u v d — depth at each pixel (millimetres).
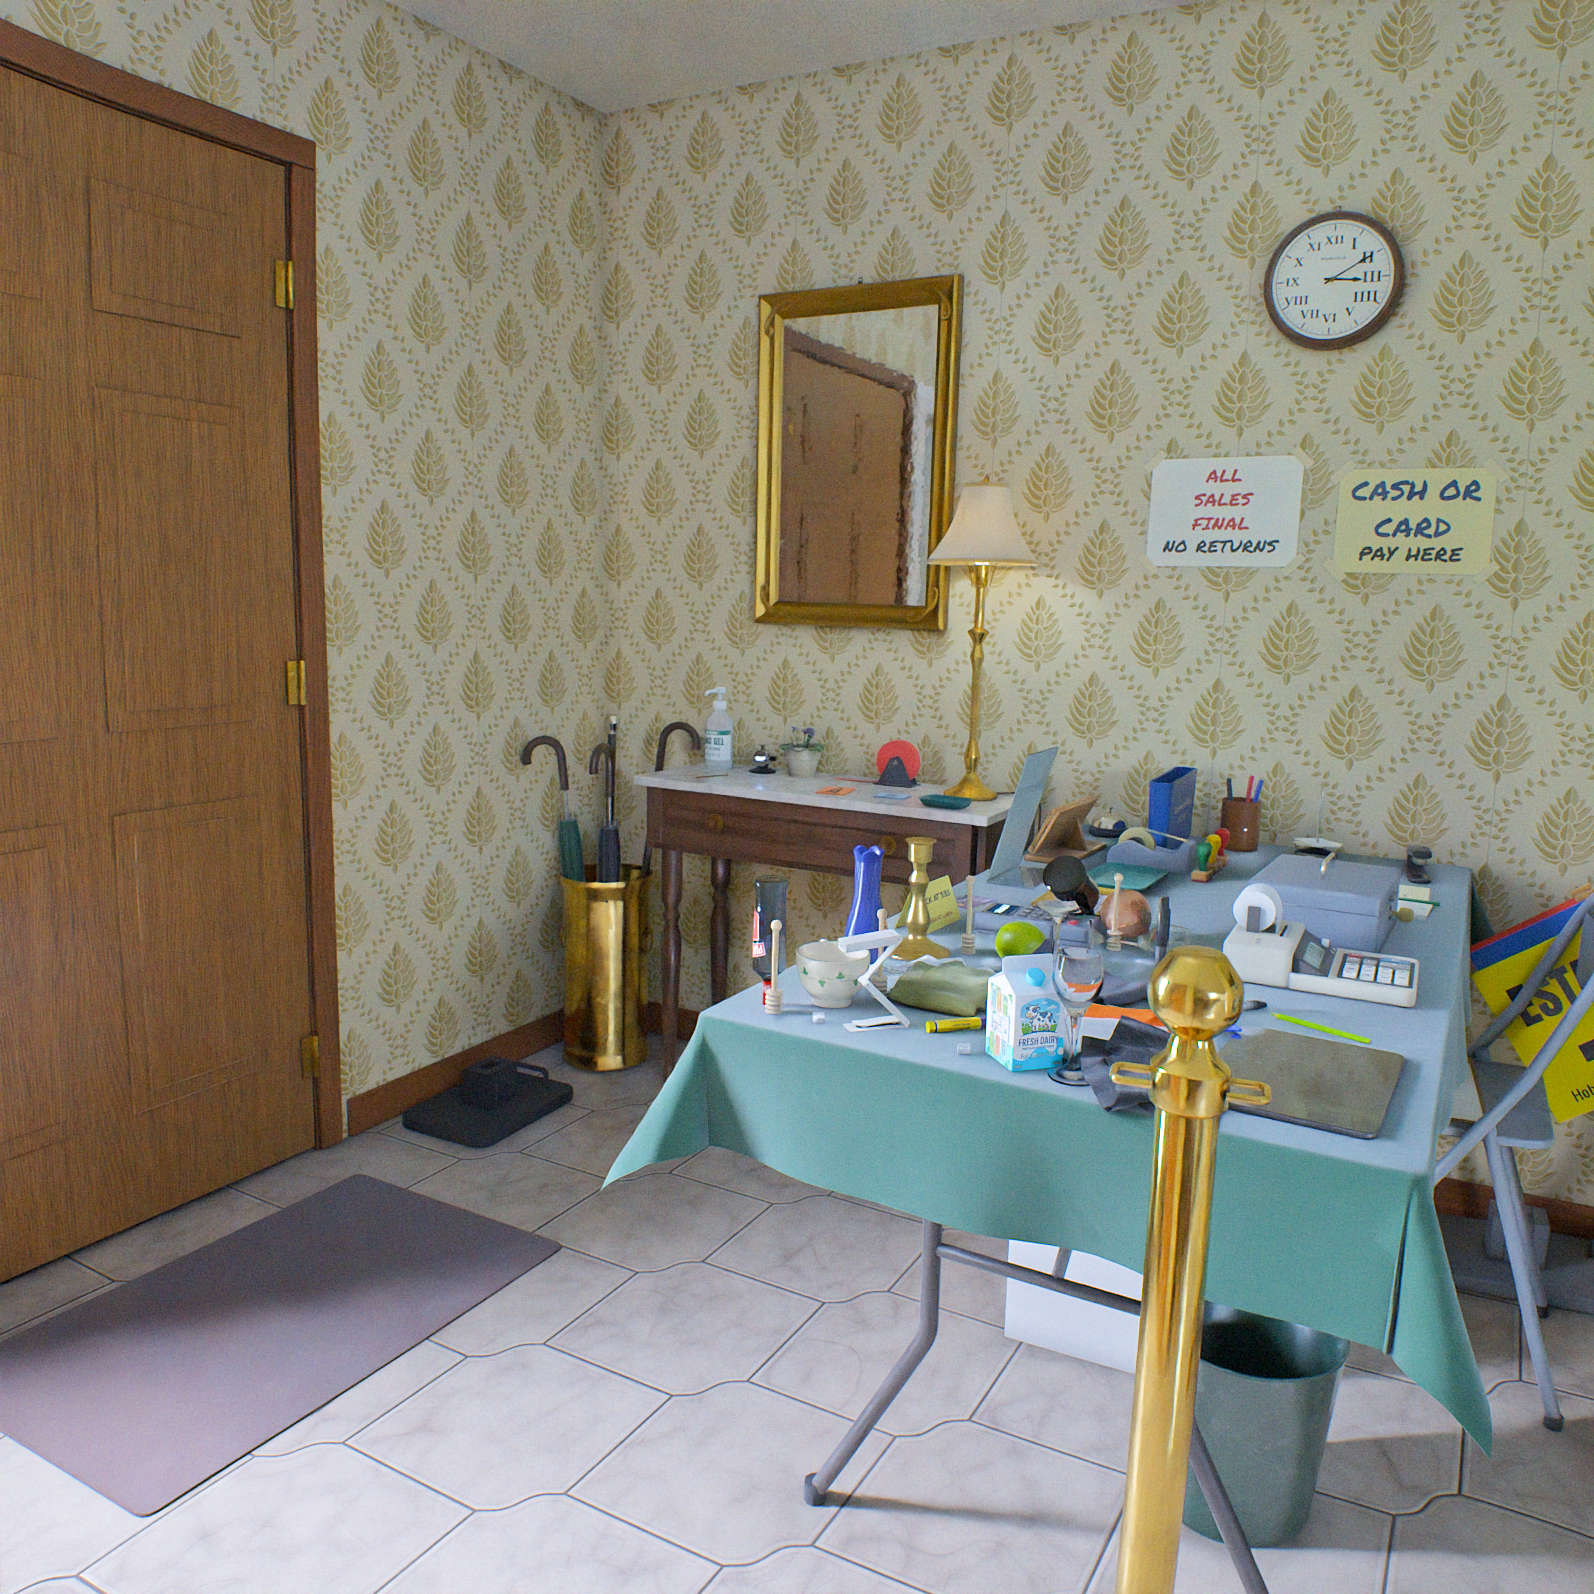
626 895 3112
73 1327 1990
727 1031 1411
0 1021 2057
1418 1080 1296
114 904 2233
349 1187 2519
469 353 2857
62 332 2042
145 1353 1933
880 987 1502
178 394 2243
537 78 2953
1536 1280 2150
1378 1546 1607
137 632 2215
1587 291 2210
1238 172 2472
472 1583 1513
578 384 3193
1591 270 2203
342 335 2546
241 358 2349
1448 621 2392
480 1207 2466
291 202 2395
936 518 2847
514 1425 1821
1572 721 2310
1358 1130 1148
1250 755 2597
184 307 2228
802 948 1497
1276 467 2505
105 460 2132
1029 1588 1535
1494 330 2292
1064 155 2633
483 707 3000
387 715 2746
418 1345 2008
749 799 2811
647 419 3222
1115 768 2737
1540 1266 2264
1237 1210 1148
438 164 2718
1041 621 2777
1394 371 2383
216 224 2264
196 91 2199
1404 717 2449
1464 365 2324
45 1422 1757
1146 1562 1024
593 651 3342
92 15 2027
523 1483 1699
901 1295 2197
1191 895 2097
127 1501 1612
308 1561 1532
